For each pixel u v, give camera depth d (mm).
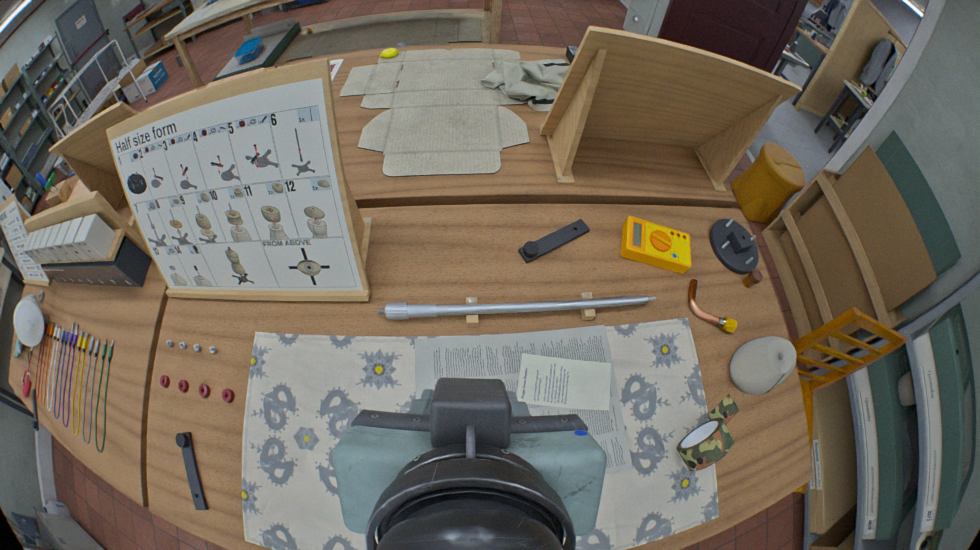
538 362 463
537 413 427
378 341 464
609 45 395
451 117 708
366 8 2997
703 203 659
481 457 105
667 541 330
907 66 561
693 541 325
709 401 438
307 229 417
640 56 412
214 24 1380
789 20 1332
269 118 324
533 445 127
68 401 274
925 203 642
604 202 646
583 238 573
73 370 319
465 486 84
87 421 280
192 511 281
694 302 509
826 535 692
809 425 756
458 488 87
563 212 598
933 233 603
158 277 473
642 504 362
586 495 115
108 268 378
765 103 478
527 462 113
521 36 2649
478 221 577
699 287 539
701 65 410
